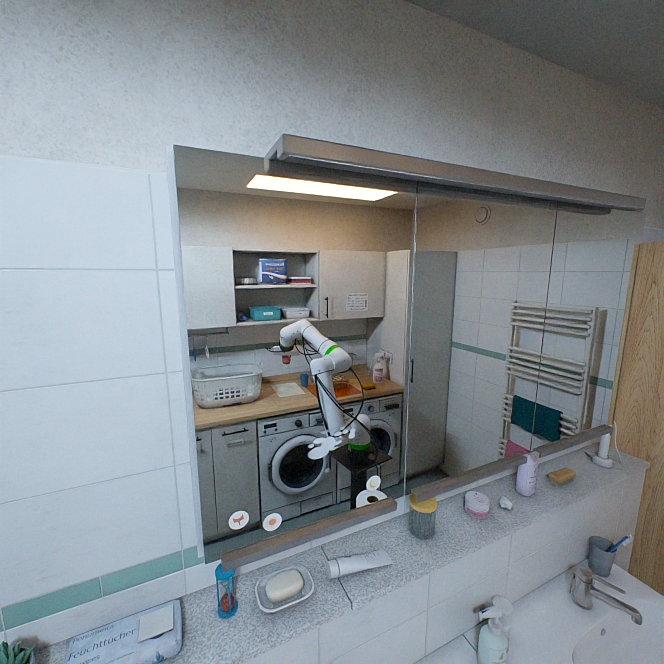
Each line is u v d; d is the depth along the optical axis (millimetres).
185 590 743
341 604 720
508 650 883
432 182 620
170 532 708
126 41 555
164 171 606
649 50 918
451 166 598
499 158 942
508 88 917
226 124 637
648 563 1346
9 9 492
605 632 975
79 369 594
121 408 632
